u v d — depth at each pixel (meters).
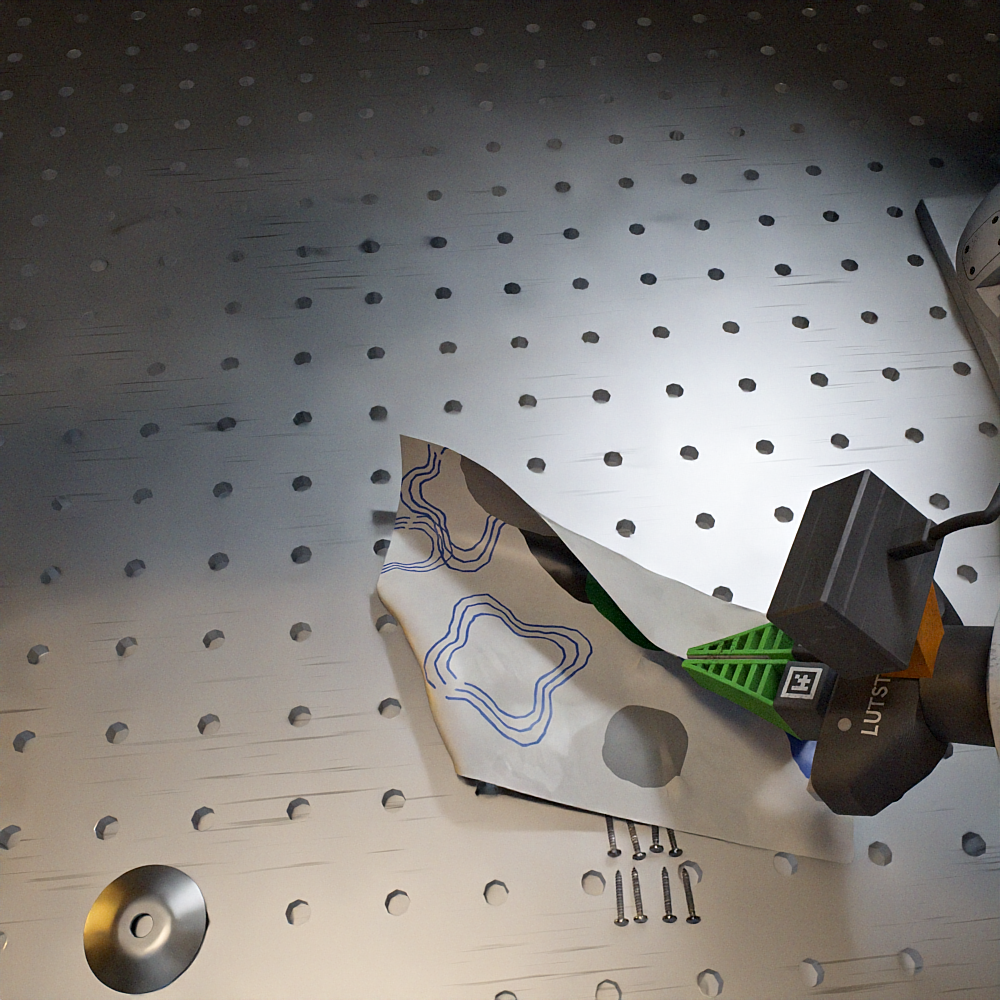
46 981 0.484
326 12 0.894
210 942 0.493
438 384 0.675
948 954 0.491
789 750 0.543
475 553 0.606
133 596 0.592
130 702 0.558
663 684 0.557
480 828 0.522
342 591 0.594
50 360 0.685
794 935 0.496
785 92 0.848
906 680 0.418
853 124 0.824
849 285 0.723
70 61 0.857
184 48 0.869
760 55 0.863
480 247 0.742
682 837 0.520
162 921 0.490
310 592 0.594
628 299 0.716
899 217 0.760
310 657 0.572
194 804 0.529
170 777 0.536
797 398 0.670
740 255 0.739
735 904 0.503
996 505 0.349
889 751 0.407
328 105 0.827
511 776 0.517
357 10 0.896
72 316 0.706
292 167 0.788
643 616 0.540
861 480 0.387
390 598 0.575
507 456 0.645
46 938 0.494
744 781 0.534
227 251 0.740
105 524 0.618
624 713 0.545
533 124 0.815
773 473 0.638
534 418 0.661
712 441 0.651
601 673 0.559
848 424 0.659
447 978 0.485
